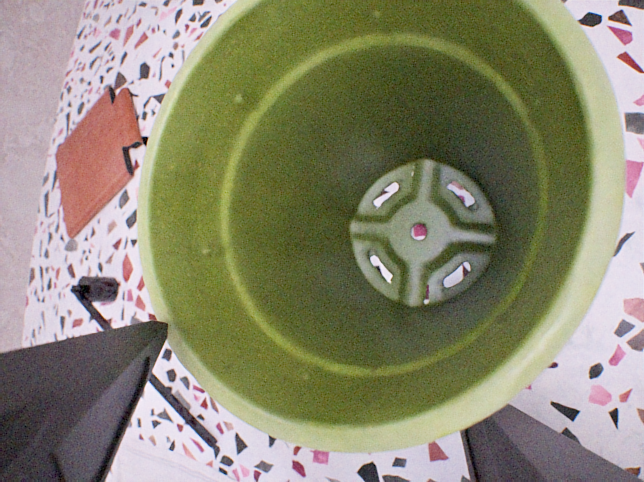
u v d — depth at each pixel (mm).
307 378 97
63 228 339
